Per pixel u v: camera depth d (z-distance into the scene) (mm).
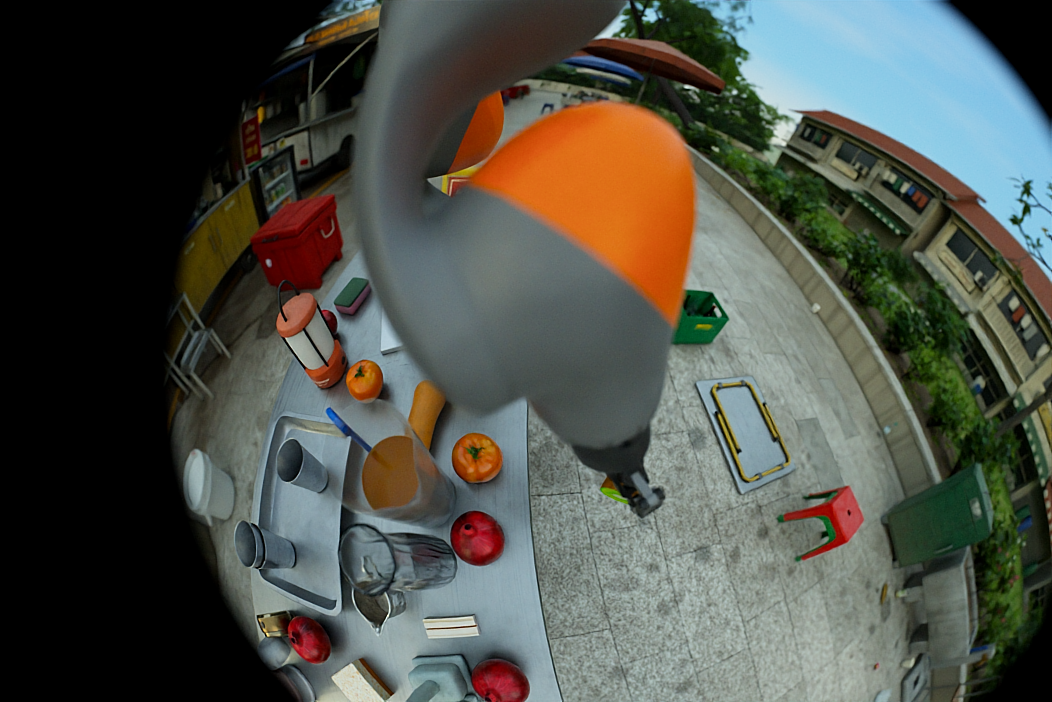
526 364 103
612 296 100
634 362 137
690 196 115
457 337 83
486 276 82
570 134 79
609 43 1943
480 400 102
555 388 128
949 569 880
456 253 79
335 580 164
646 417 190
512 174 78
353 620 154
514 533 358
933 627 745
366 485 217
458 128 245
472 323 85
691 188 115
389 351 425
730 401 1697
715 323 1790
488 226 79
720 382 1725
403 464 254
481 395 100
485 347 90
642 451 241
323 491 241
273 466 189
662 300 123
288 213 671
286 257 742
